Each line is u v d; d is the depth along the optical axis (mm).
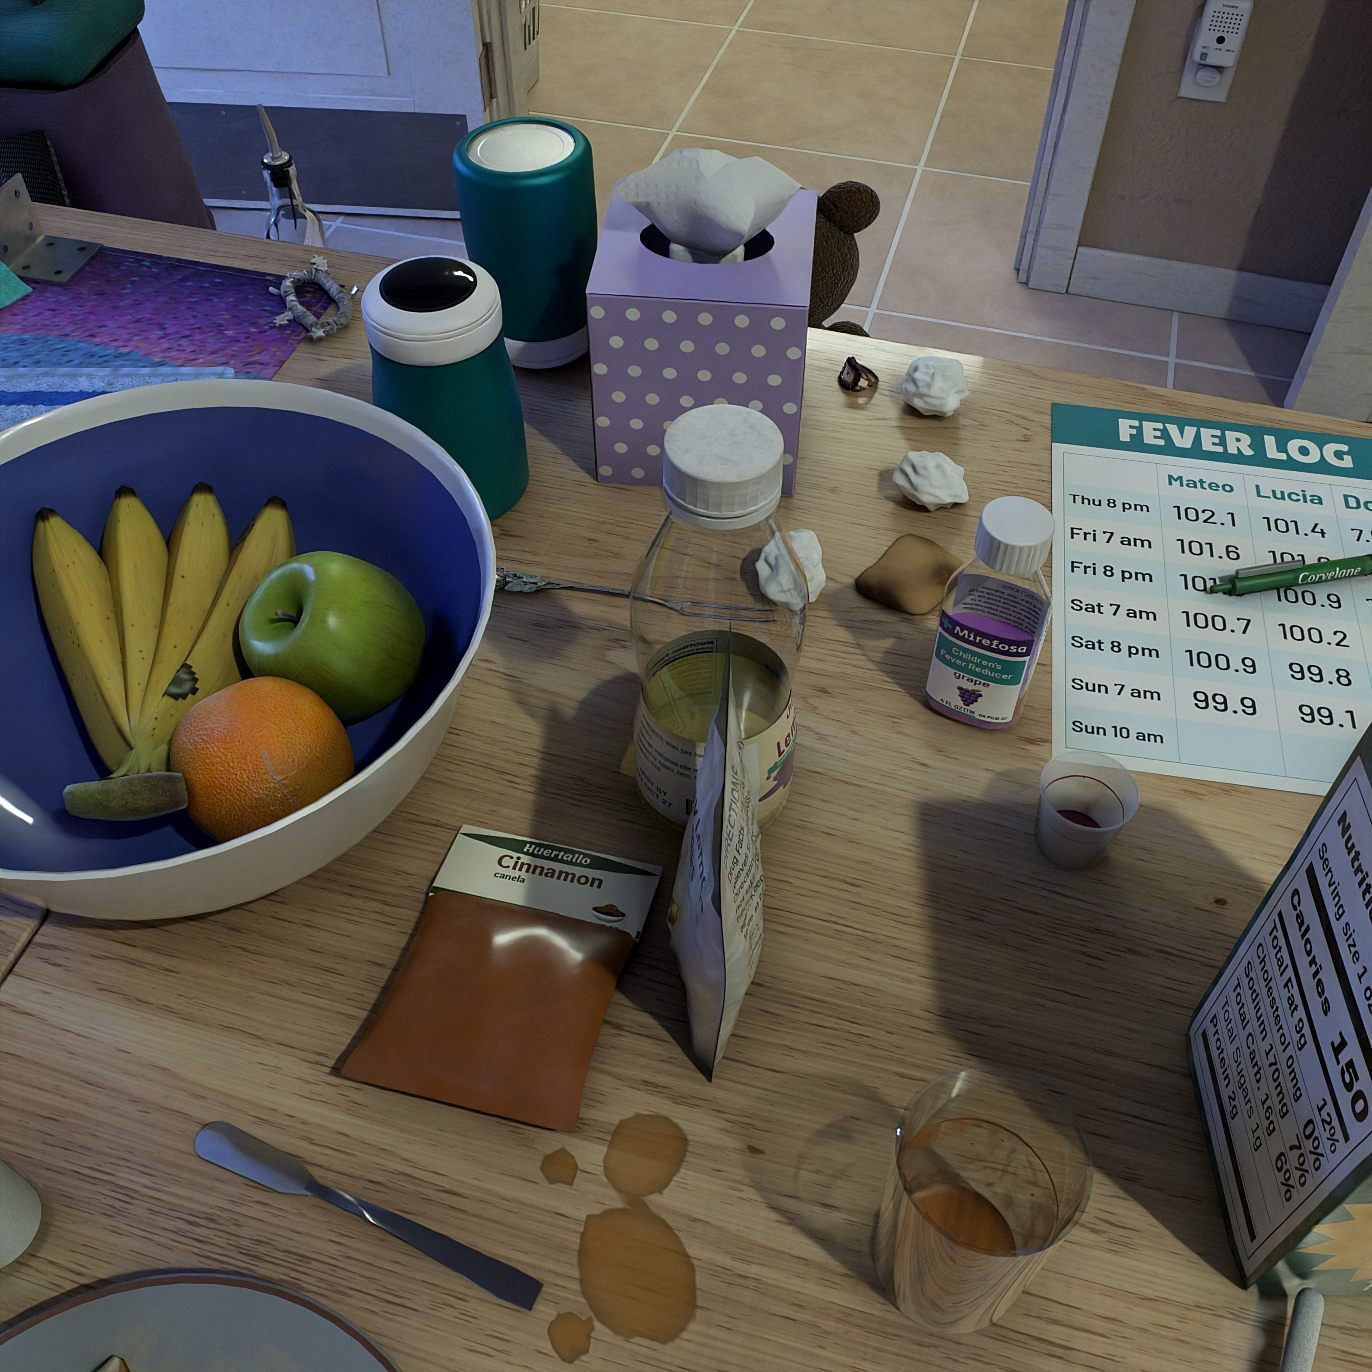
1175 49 1906
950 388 801
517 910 583
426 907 597
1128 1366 474
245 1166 519
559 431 811
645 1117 534
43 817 608
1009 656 616
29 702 647
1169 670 687
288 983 572
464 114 2201
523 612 714
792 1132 530
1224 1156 507
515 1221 508
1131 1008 565
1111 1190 515
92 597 638
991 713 648
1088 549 744
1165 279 2152
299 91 2207
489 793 637
